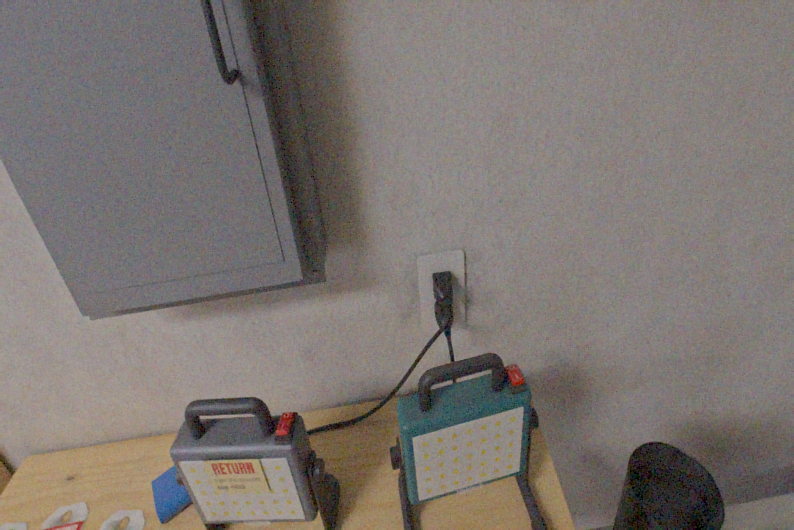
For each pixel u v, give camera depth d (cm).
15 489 66.2
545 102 50.9
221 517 51.2
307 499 49.0
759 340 71.0
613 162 54.9
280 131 43.2
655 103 51.8
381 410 68.7
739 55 49.9
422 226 57.2
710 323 68.5
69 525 60.5
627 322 67.2
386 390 70.3
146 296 47.5
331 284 60.4
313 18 45.4
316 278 51.2
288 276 47.5
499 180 55.0
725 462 85.7
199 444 46.6
